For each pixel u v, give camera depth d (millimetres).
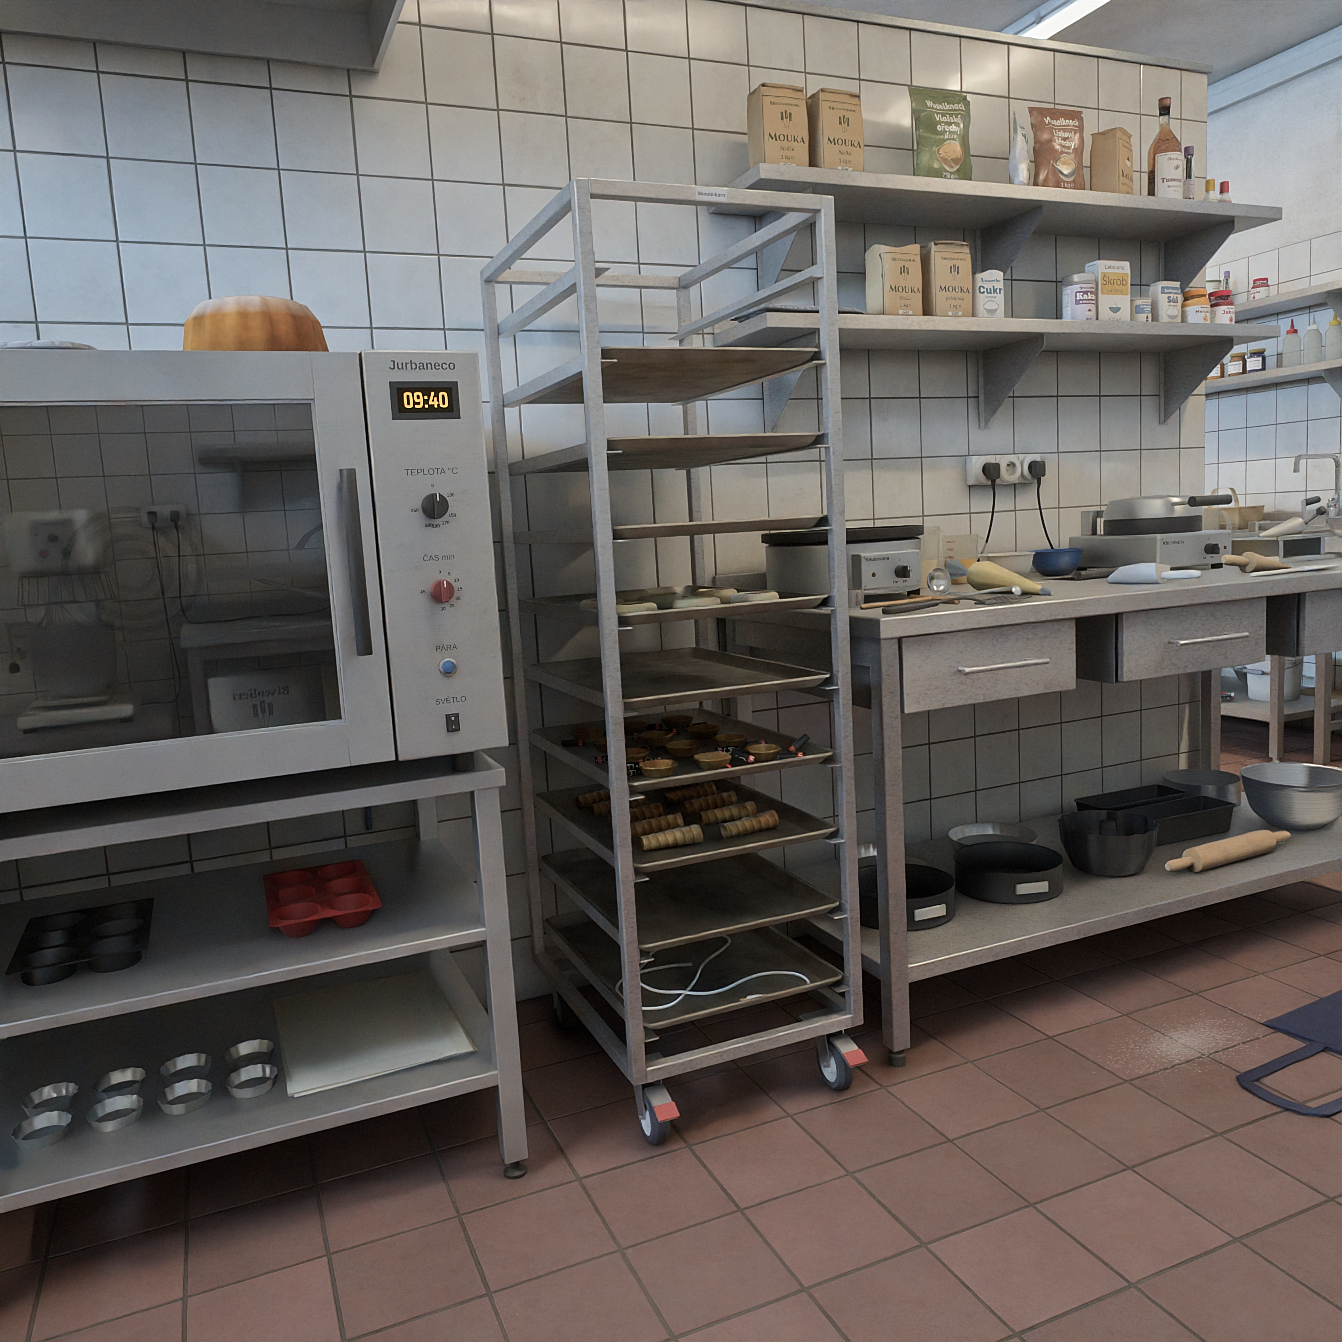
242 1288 1590
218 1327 1514
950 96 2590
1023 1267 1541
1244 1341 1385
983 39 2744
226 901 1965
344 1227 1718
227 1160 1925
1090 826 2688
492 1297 1544
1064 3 3968
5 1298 1598
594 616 1857
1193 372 2998
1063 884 2495
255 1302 1559
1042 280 2895
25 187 1974
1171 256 3024
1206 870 2533
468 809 2413
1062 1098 1971
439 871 2069
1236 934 2654
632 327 2455
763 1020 2343
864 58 2621
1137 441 3079
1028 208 2614
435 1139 1954
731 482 2590
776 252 2502
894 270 2512
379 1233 1698
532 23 2302
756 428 2602
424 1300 1544
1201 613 2310
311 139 2154
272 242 2144
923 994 2424
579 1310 1507
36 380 1395
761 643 2442
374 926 1795
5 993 1605
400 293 2249
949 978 2500
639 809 2142
